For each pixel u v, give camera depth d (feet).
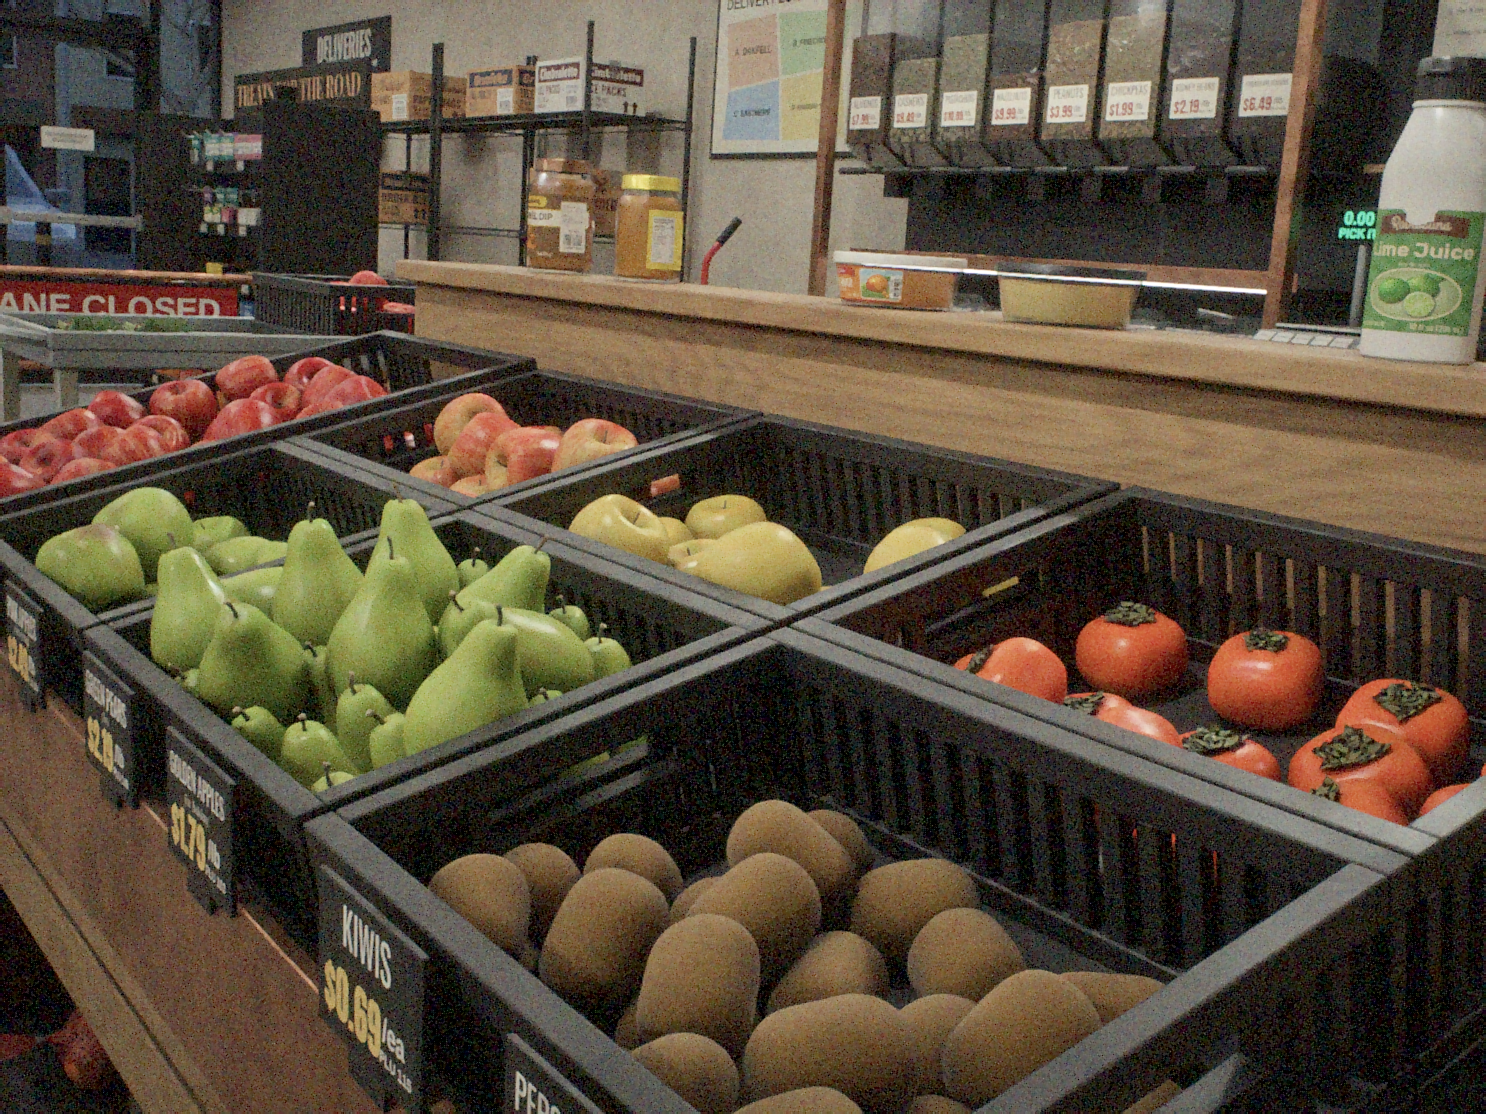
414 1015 2.128
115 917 3.414
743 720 2.994
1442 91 3.194
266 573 3.649
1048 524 3.399
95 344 8.505
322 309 9.492
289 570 3.429
